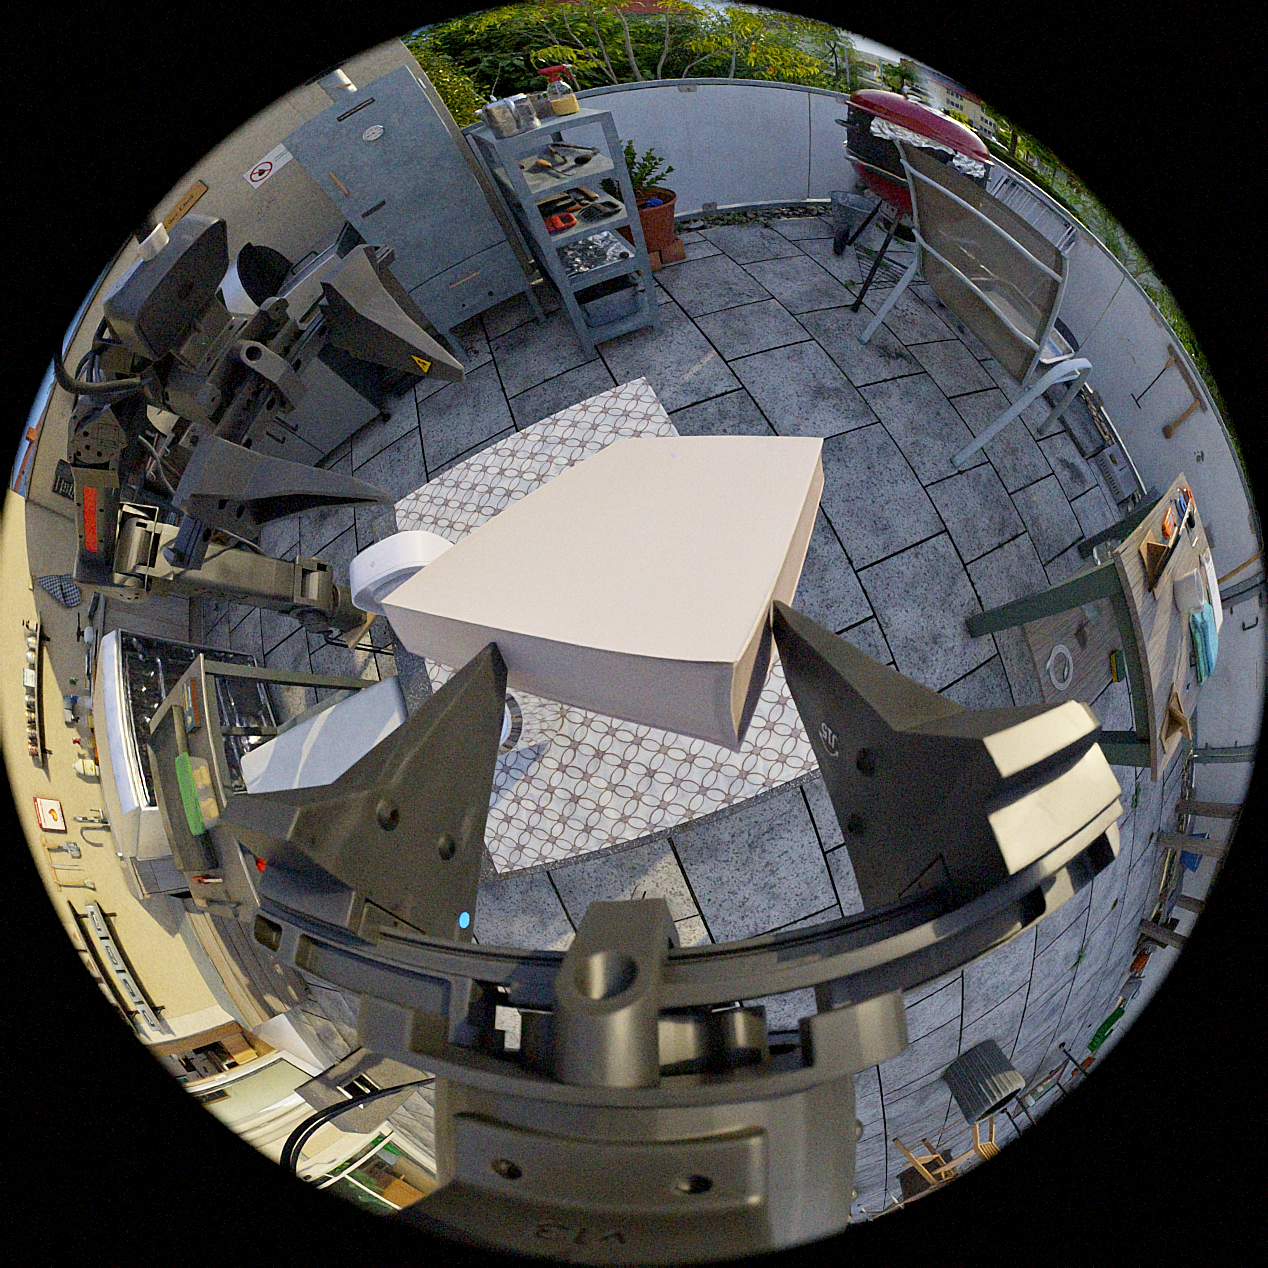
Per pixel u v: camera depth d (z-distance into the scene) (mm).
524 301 1579
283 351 117
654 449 228
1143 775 716
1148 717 325
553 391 1440
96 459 64
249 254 528
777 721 437
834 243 1251
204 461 83
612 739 465
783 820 1093
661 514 150
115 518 146
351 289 102
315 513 1607
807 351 1291
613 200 878
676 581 112
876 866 68
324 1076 652
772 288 1365
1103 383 788
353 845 56
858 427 1219
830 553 1180
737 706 93
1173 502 305
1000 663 1019
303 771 555
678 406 1338
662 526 142
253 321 84
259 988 944
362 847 58
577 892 1159
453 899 79
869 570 1151
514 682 125
